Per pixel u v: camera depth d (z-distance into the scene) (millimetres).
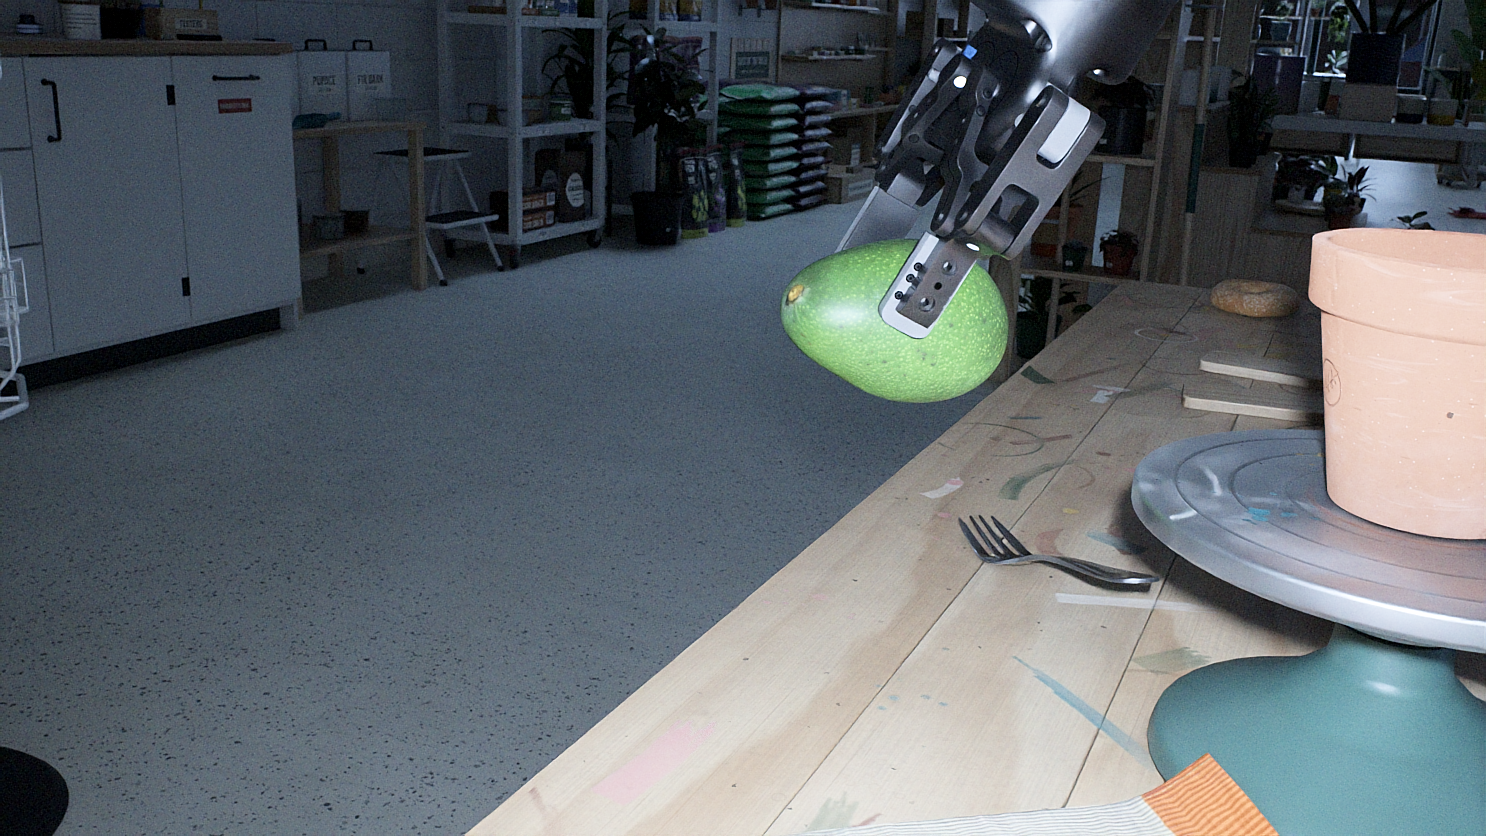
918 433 3570
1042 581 693
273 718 2010
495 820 467
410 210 4993
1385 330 440
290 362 3977
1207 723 511
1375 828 451
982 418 979
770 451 3363
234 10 4615
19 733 1938
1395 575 423
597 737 524
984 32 547
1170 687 553
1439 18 15557
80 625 2275
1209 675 552
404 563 2588
